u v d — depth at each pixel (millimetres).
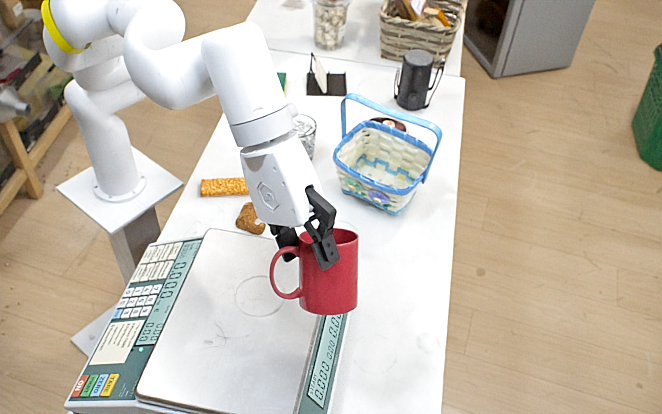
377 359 1025
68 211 2344
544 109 2901
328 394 922
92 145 1320
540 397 1876
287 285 961
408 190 1159
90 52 967
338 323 995
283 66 1619
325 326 962
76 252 2207
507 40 2893
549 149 2697
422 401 976
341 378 999
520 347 1996
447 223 1246
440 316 1089
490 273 2204
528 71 3082
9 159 2289
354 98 1142
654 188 2546
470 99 2936
